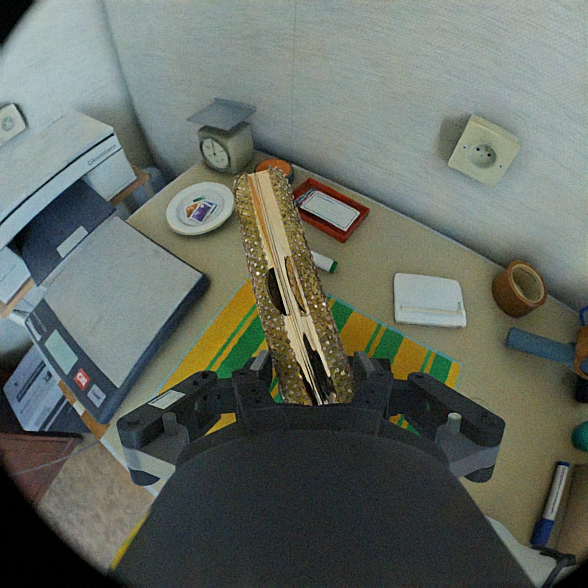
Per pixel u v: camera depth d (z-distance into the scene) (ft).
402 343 1.190
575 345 0.972
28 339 2.097
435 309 1.270
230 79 1.595
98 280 1.038
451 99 1.088
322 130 1.601
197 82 1.741
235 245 1.389
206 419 0.335
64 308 0.920
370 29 1.007
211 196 1.550
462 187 1.405
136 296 1.033
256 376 0.384
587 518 0.573
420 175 1.498
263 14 1.137
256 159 1.828
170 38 1.491
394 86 1.180
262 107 1.672
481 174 1.162
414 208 1.700
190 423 0.287
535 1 0.593
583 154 0.895
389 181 1.646
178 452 0.209
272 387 1.013
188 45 1.489
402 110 1.259
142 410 0.237
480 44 0.837
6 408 1.340
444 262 1.498
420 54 0.999
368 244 1.502
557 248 1.300
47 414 1.591
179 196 1.480
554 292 1.516
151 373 0.954
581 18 0.537
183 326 1.101
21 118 1.273
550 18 0.608
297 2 1.023
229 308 1.185
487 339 1.245
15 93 1.156
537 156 1.043
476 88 0.988
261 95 1.597
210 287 1.232
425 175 1.480
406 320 1.229
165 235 1.367
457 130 1.187
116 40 1.703
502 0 0.658
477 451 0.223
